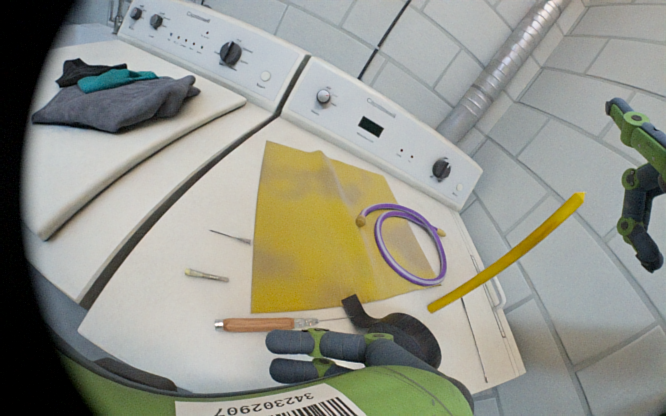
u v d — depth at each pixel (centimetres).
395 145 57.3
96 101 10.3
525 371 28.1
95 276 7.1
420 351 14.8
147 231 14.5
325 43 56.0
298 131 47.6
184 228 16.6
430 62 61.8
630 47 26.5
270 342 7.9
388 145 56.8
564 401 19.7
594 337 22.2
